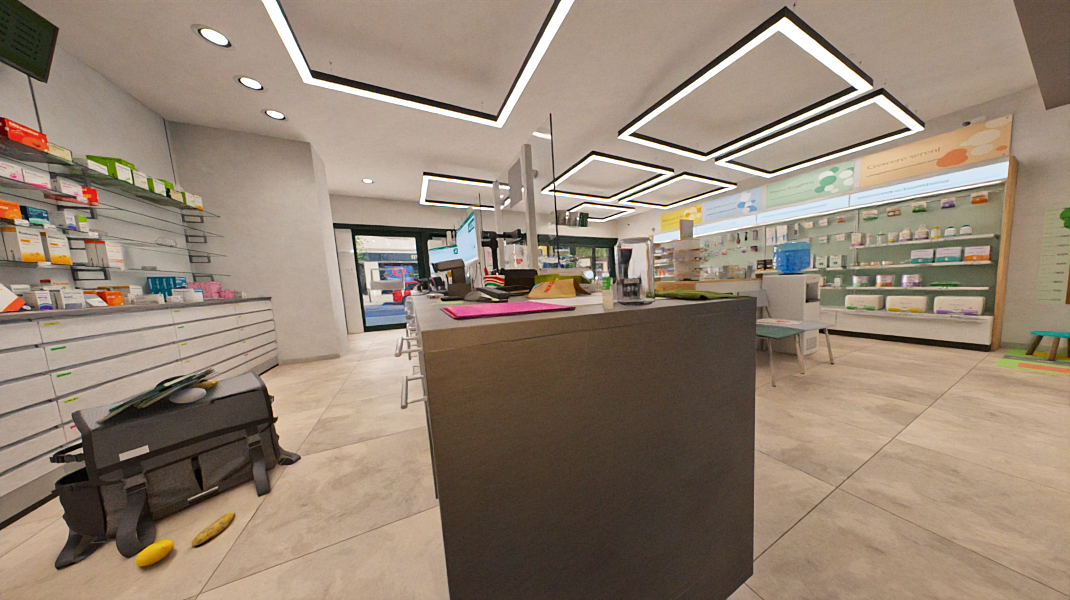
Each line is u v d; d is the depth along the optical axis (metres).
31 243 1.232
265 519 0.895
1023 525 0.783
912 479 0.969
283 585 0.692
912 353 2.428
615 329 0.402
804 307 2.384
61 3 1.392
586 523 0.399
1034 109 2.304
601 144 3.027
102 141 1.804
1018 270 2.431
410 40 1.670
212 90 2.023
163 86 1.968
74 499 0.800
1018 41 1.834
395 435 1.376
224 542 0.817
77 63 1.708
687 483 0.500
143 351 1.408
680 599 0.511
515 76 1.989
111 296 1.485
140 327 1.391
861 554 0.719
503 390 0.329
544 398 0.355
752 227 4.235
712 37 1.722
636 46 1.769
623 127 2.527
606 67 1.935
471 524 0.321
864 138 3.099
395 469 1.119
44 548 0.818
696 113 2.515
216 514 0.922
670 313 0.453
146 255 2.023
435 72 1.926
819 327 2.085
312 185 2.806
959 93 2.359
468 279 1.166
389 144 2.871
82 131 1.694
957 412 1.409
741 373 0.559
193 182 2.438
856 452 1.124
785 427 1.326
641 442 0.440
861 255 3.249
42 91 1.520
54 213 1.345
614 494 0.420
